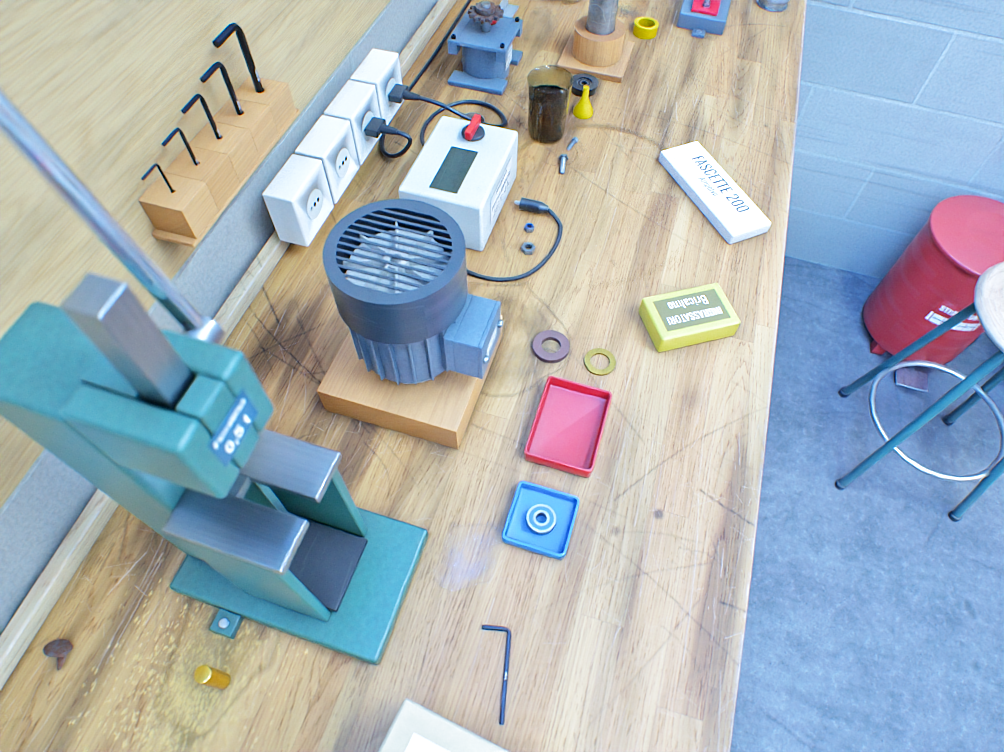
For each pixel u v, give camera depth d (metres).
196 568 0.647
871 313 1.883
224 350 0.369
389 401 0.726
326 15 0.875
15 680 0.605
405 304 0.581
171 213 0.640
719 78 1.143
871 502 1.667
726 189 0.956
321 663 0.620
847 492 1.682
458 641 0.633
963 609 1.521
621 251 0.914
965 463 1.730
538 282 0.881
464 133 0.909
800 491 1.682
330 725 0.591
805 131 1.755
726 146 1.042
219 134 0.687
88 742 0.579
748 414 0.775
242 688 0.607
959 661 1.458
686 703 0.605
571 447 0.745
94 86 0.552
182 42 0.637
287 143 0.902
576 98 1.104
